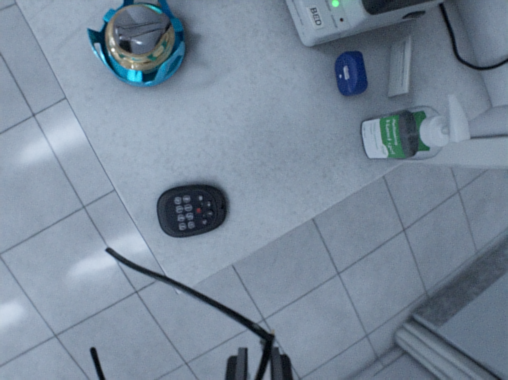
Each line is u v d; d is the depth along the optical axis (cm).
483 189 162.7
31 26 32.6
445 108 46.3
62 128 113.3
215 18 37.4
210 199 37.8
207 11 37.1
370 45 42.4
